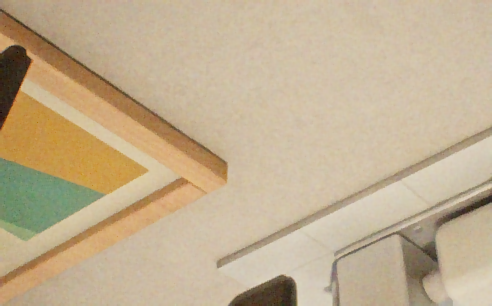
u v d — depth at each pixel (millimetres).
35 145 666
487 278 720
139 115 647
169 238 791
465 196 753
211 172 692
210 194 746
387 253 776
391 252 774
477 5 605
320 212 775
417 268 784
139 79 635
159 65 626
